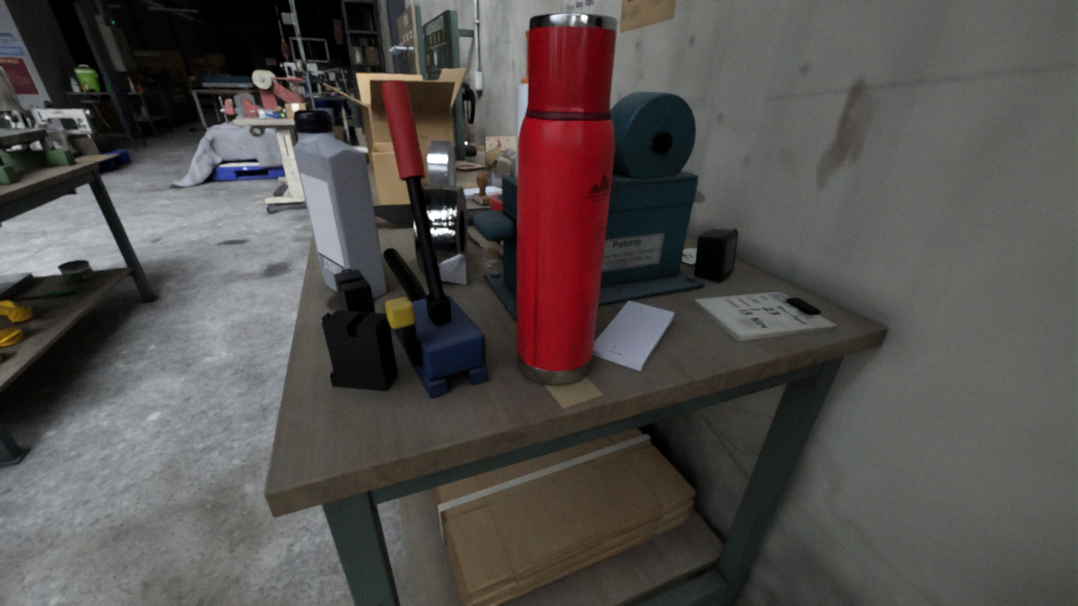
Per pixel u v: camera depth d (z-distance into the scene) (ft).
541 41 1.024
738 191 2.531
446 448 1.213
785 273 2.328
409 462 1.185
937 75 1.603
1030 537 1.565
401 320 1.239
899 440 1.926
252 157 15.783
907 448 1.901
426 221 1.369
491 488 2.902
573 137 1.076
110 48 24.167
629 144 1.818
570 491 2.900
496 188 4.020
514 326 1.807
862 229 1.930
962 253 1.617
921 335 1.783
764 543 2.781
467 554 2.499
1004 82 1.443
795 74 2.103
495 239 1.782
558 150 1.089
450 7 7.907
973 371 1.642
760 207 2.408
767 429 2.611
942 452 1.779
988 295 1.567
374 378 1.391
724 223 2.669
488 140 5.145
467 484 2.933
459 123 5.237
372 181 4.296
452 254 2.024
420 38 6.509
